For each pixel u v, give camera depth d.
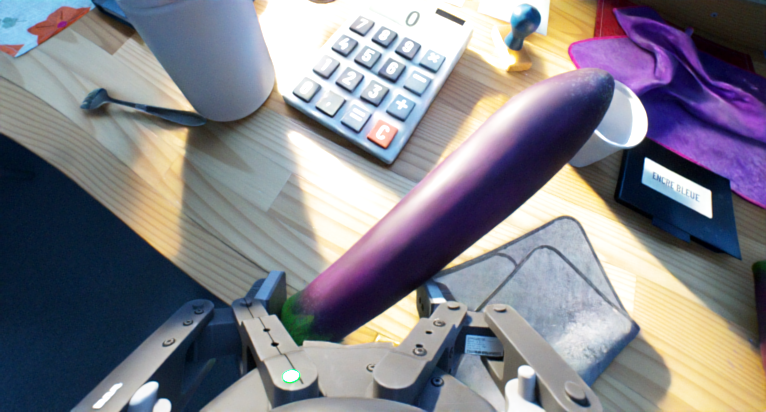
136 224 0.255
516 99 0.171
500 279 0.251
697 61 0.362
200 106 0.284
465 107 0.344
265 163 0.299
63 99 0.316
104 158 0.284
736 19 0.410
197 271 0.241
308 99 0.316
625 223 0.282
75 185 0.994
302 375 0.072
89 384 0.741
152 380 0.078
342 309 0.136
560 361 0.086
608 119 0.305
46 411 0.724
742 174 0.311
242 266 0.249
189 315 0.104
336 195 0.289
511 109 0.166
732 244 0.258
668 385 0.216
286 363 0.076
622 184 0.287
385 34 0.358
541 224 0.282
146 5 0.179
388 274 0.141
